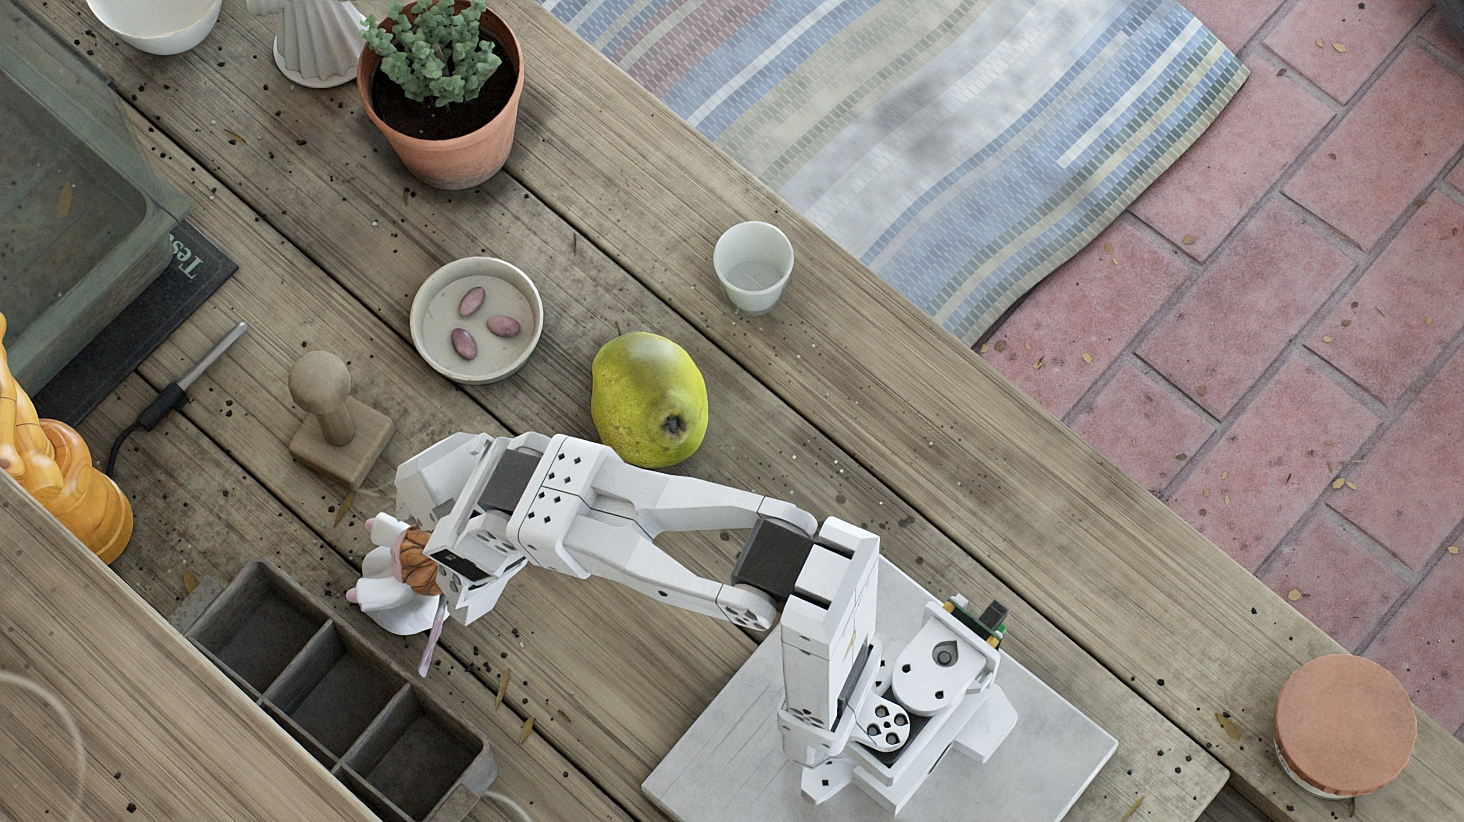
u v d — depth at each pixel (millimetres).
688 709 1385
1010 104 2494
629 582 1175
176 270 1477
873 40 2522
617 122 1511
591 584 1411
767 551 1136
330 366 1353
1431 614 2315
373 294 1474
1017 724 1364
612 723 1383
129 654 734
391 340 1464
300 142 1508
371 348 1462
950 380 1450
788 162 2476
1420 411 2384
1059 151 2473
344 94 1520
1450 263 2435
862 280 1473
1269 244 2445
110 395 1454
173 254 1480
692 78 2510
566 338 1463
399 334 1469
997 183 2462
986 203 2455
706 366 1455
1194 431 2379
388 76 1457
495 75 1457
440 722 1372
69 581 742
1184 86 2496
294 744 725
